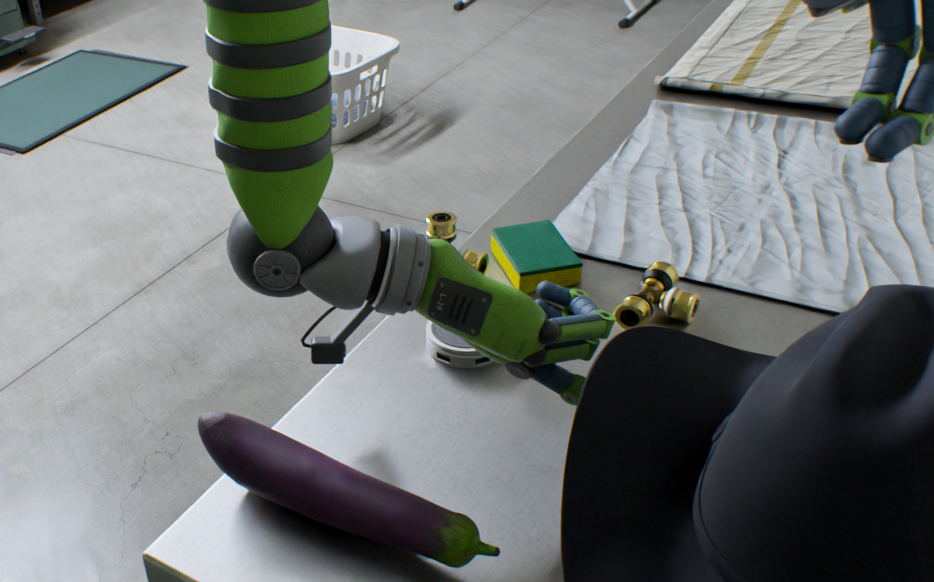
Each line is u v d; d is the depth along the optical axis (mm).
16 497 1964
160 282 2612
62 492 1963
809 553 506
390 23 4259
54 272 2713
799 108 1145
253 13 585
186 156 3285
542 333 677
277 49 595
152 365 2298
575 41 3847
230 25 596
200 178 3130
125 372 2285
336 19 4381
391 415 754
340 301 690
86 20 4753
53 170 3295
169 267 2674
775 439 520
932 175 974
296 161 635
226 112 631
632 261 898
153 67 4043
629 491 610
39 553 1830
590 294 865
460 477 690
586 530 594
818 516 499
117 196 3079
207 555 652
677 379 677
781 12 1408
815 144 1055
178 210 2956
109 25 4646
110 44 4397
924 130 432
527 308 679
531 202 1017
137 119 3607
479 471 694
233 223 698
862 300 576
